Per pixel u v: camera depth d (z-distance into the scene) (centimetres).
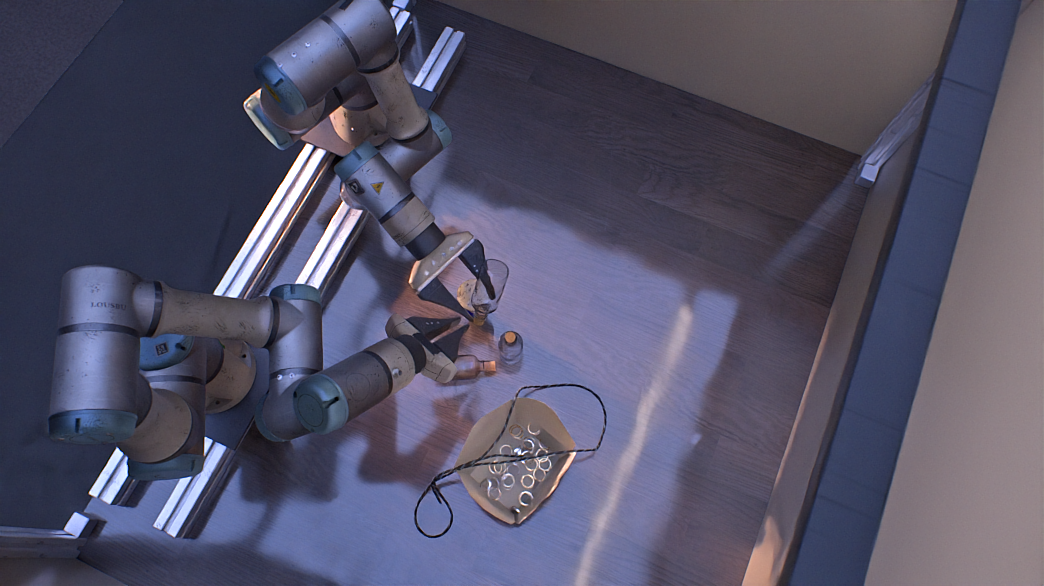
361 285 124.6
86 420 69.5
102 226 222.4
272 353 87.3
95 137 232.9
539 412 107.6
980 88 47.5
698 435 115.7
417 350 89.7
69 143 232.3
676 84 136.5
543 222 128.3
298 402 79.3
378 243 127.2
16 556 96.9
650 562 109.4
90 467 198.3
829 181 130.7
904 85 114.1
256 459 114.9
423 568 109.3
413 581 108.7
